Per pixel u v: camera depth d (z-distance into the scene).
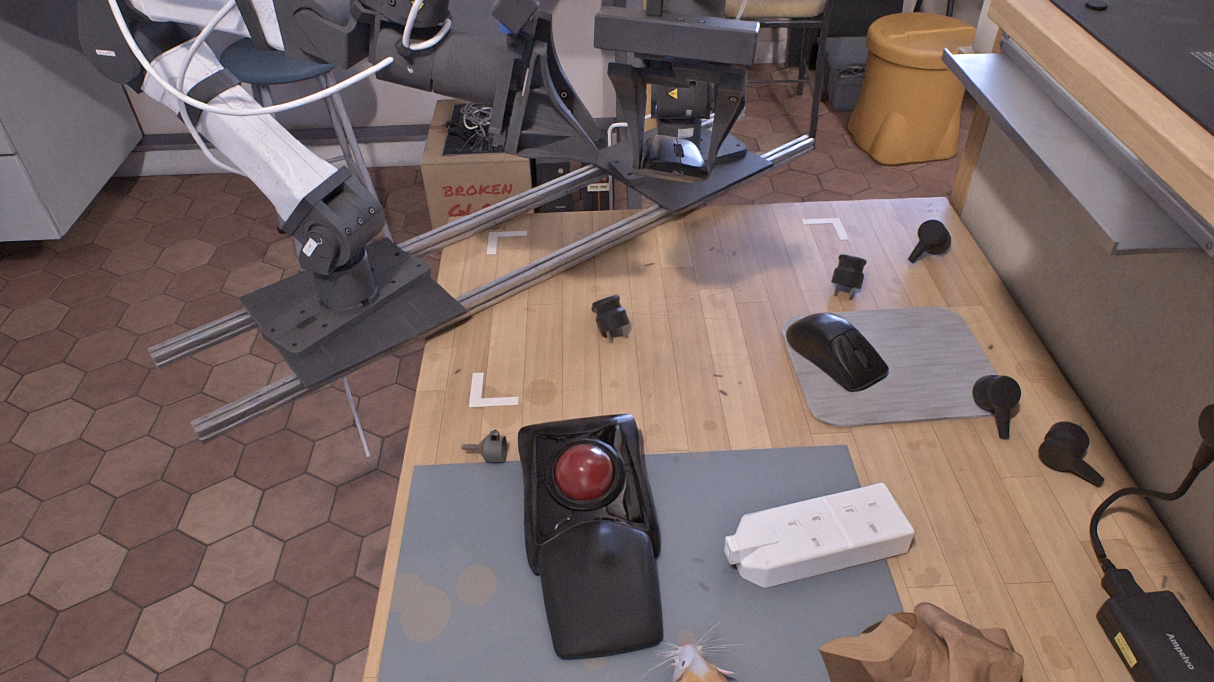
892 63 2.652
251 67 2.057
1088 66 0.441
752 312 0.996
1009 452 0.825
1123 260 0.807
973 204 1.115
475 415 0.875
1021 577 0.719
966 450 0.828
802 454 0.825
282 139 0.859
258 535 1.727
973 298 1.010
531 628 0.688
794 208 1.168
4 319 2.278
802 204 1.175
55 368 2.123
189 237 2.566
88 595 1.626
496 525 0.766
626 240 1.112
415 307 0.970
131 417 1.988
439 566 0.734
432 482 0.805
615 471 0.759
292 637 1.552
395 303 0.977
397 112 2.762
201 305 2.310
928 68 2.594
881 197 2.680
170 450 1.907
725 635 0.680
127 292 2.360
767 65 3.471
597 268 1.068
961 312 0.990
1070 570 0.724
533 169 2.445
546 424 0.800
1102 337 0.846
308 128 2.783
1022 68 0.946
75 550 1.705
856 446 0.834
